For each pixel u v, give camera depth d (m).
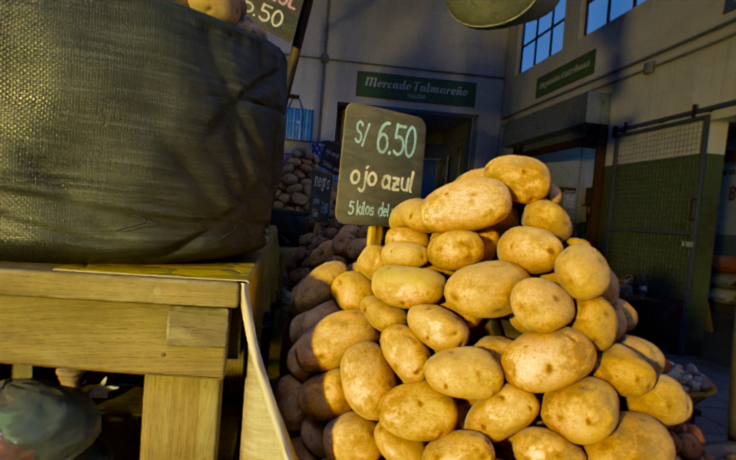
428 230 0.778
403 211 0.806
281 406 0.767
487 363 0.605
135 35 0.600
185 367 0.619
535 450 0.575
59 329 0.601
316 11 8.633
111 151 0.600
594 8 6.586
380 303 0.720
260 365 0.587
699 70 4.676
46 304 0.598
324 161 3.439
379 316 0.706
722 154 4.577
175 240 0.666
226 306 0.593
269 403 0.577
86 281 0.574
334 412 0.680
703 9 4.708
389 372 0.673
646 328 4.865
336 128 9.372
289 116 8.523
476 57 8.964
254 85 0.739
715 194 4.592
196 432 0.647
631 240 5.442
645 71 5.313
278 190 3.125
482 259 0.742
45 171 0.583
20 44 0.559
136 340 0.611
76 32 0.574
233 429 0.966
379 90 8.805
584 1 6.739
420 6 8.812
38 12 0.561
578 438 0.584
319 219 2.023
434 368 0.613
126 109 0.602
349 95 8.768
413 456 0.615
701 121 4.606
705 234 4.604
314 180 1.941
